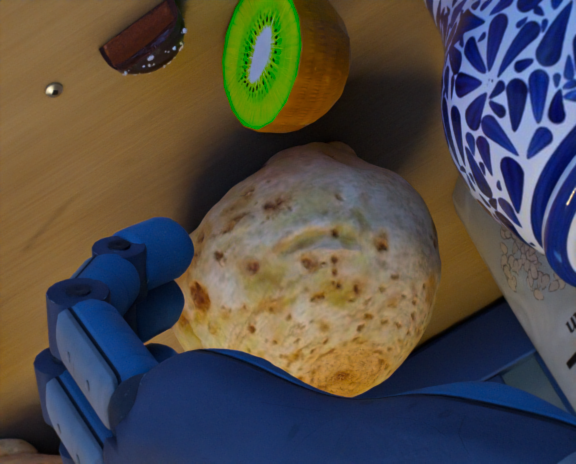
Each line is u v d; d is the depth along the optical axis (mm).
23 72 486
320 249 504
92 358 241
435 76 571
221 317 519
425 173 618
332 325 510
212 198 576
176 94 522
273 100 474
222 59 506
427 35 550
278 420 213
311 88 468
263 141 561
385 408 208
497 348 709
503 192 449
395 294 515
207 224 527
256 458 212
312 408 214
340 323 510
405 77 564
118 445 227
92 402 243
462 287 703
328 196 511
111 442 229
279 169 526
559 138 423
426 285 531
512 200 448
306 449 209
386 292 513
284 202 512
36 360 274
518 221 456
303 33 461
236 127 549
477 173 457
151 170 549
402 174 613
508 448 194
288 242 507
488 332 715
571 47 418
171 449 218
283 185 517
